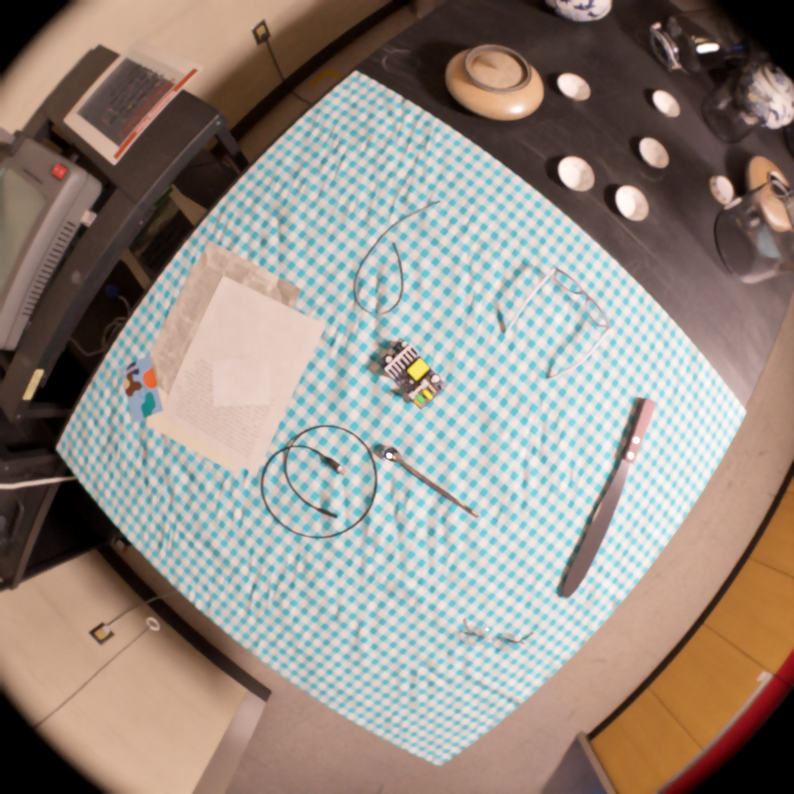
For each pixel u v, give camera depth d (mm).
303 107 1714
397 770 1608
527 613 752
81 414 773
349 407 768
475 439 764
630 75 789
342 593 757
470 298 772
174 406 770
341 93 789
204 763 990
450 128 784
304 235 779
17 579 882
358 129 786
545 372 767
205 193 1174
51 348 695
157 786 756
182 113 691
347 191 781
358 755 1613
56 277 680
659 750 1116
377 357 770
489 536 758
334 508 763
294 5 1249
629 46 792
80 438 771
